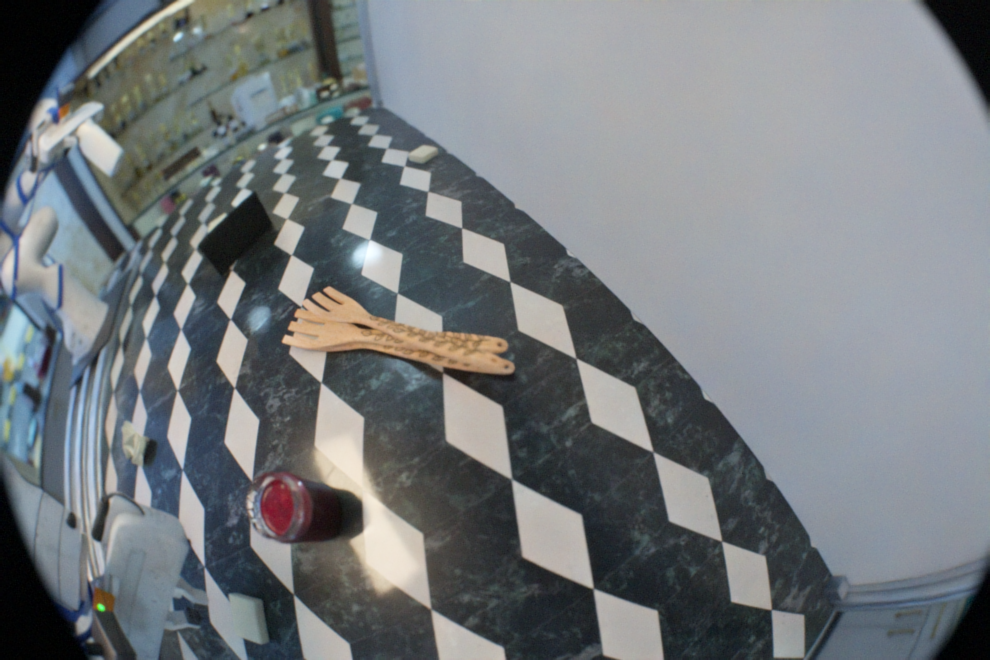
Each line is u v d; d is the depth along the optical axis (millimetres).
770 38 99
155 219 881
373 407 328
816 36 69
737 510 268
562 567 248
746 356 271
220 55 969
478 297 413
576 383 353
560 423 327
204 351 349
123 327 361
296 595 204
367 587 224
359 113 865
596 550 256
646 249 334
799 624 166
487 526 269
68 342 216
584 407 338
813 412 211
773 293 217
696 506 275
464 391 343
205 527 218
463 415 329
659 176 267
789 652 146
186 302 401
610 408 337
